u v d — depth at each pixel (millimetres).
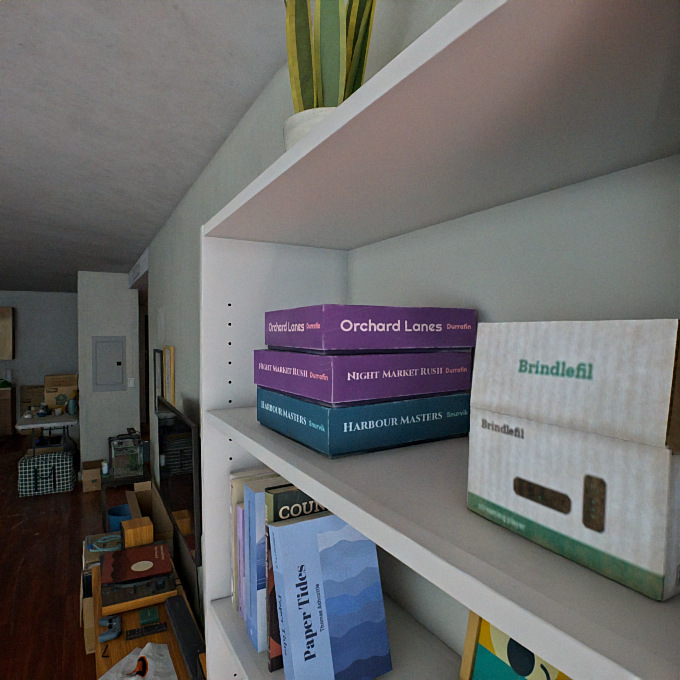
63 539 3871
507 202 527
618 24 212
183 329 2486
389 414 479
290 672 513
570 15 208
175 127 1616
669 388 198
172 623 1889
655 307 390
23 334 7966
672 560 200
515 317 523
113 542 3180
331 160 400
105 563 2179
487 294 559
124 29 1067
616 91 275
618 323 225
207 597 727
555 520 249
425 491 354
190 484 1641
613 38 223
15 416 7822
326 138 354
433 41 243
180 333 2566
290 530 548
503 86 274
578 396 239
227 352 740
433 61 249
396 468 415
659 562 199
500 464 288
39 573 3295
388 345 482
